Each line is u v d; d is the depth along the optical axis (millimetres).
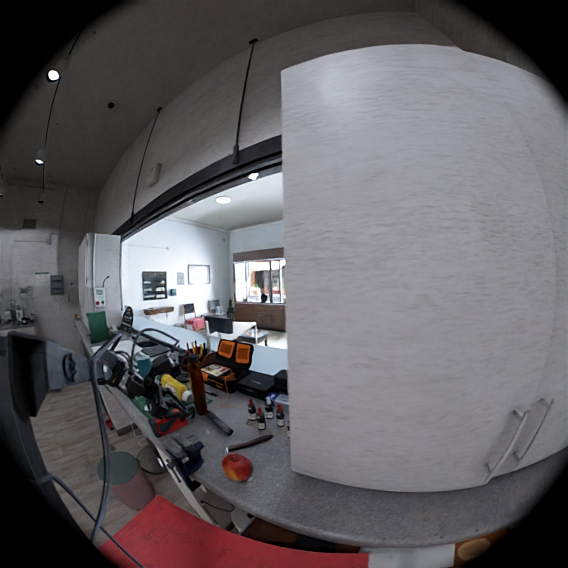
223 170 840
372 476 231
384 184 223
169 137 1161
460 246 183
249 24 557
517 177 122
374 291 239
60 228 1851
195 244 5236
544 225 107
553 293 104
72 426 797
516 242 139
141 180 1355
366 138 226
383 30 394
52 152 913
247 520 424
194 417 504
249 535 185
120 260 1685
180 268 4779
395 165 213
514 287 145
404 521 135
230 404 606
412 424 210
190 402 573
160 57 648
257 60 772
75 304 2252
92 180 2078
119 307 1515
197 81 1066
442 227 193
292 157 282
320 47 584
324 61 235
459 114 149
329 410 270
